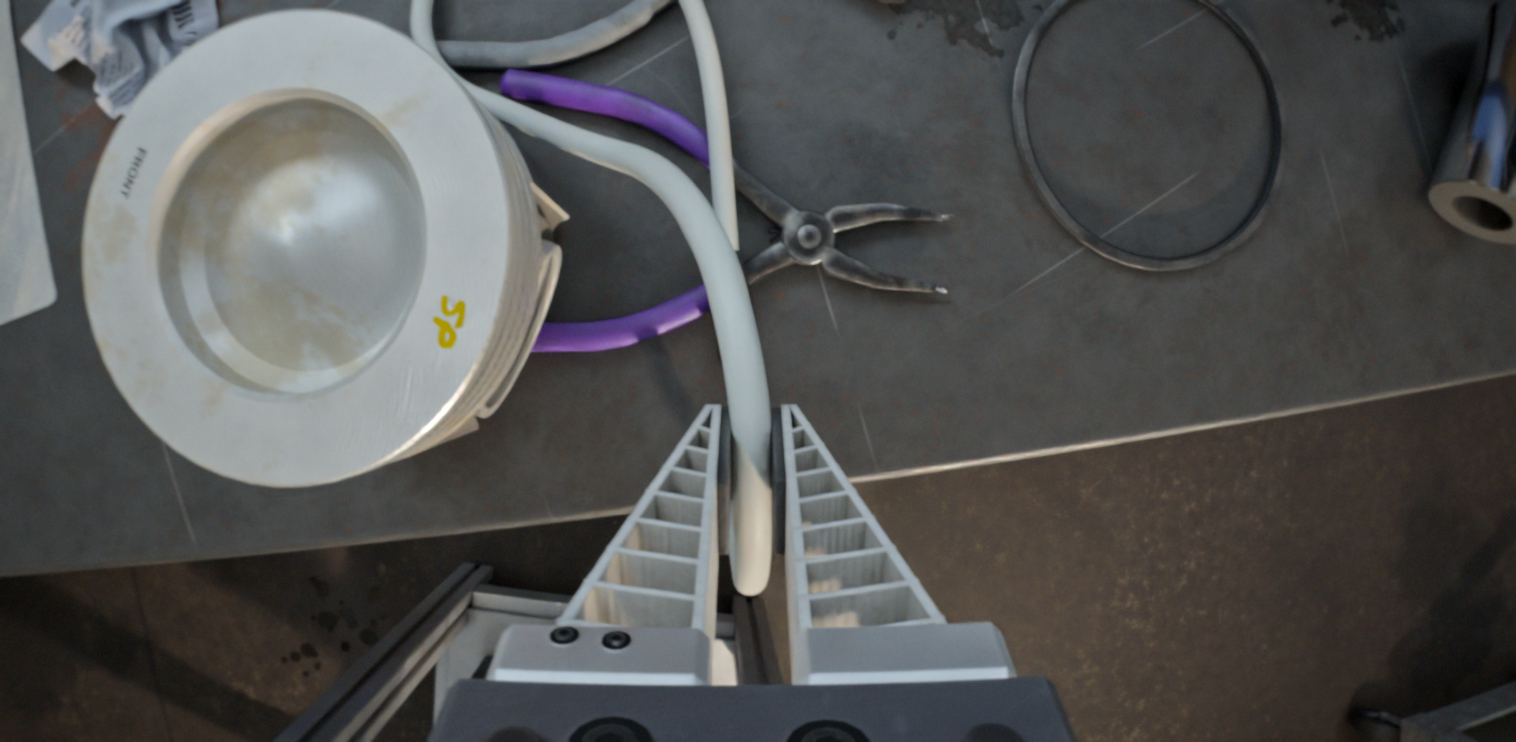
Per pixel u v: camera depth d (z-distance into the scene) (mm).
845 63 367
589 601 128
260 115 237
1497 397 1325
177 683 1175
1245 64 381
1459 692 1337
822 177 367
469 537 1205
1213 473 1284
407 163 230
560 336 352
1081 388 378
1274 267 384
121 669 1168
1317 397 387
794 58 365
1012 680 98
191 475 350
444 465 359
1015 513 1262
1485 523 1330
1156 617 1283
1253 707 1302
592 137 272
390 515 358
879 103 368
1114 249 373
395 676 779
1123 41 376
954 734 90
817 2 365
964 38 370
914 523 1251
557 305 361
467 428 342
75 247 343
